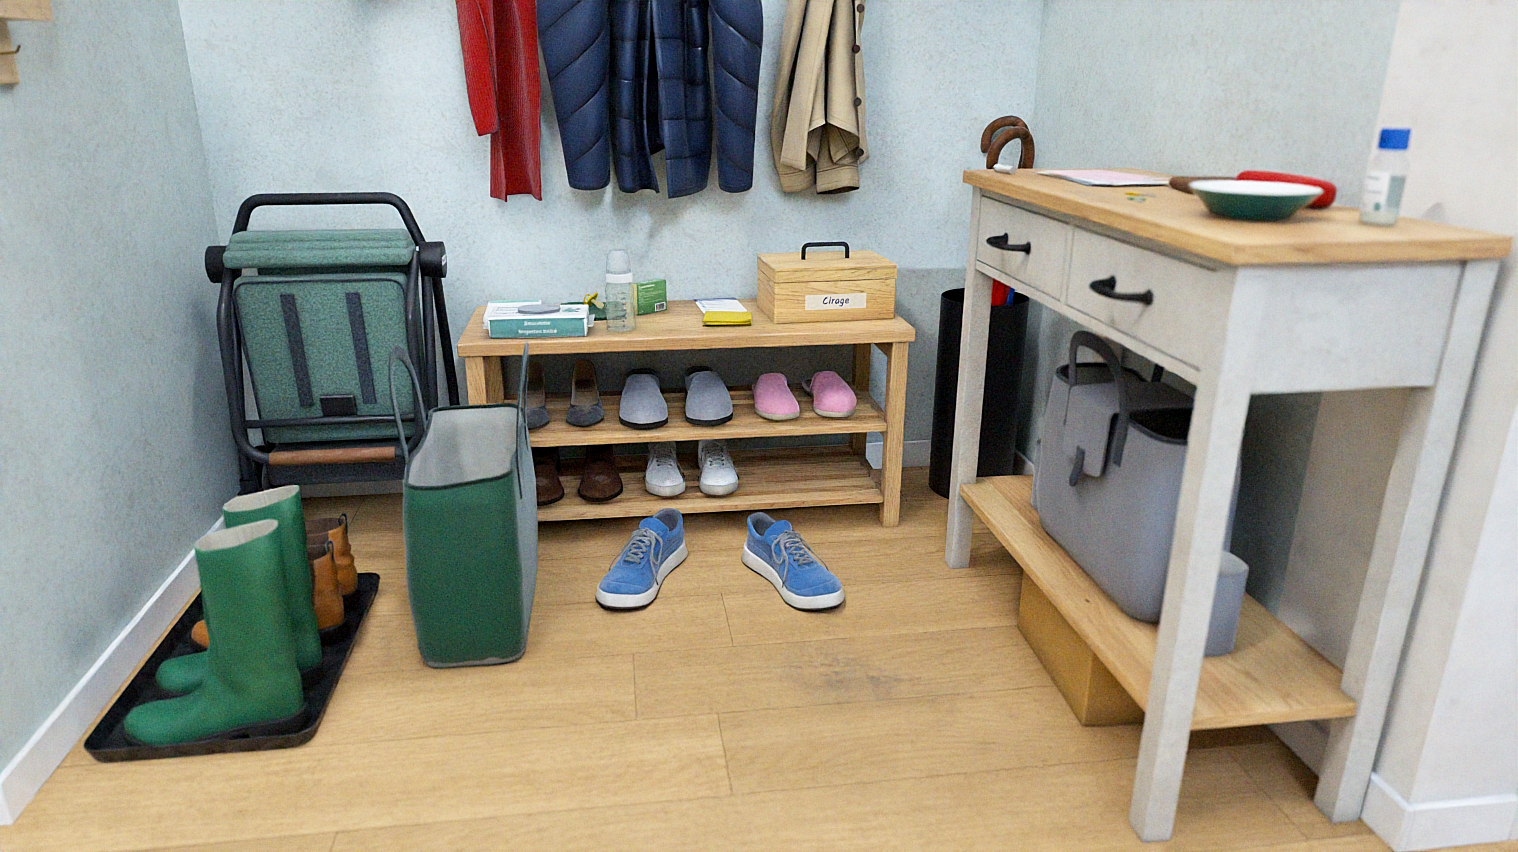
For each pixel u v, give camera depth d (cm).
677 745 151.2
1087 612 151.7
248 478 204.0
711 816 136.8
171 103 197.0
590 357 238.2
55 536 150.1
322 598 173.7
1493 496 115.1
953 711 159.4
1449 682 123.6
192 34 204.5
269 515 153.3
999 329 222.4
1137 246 127.6
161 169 191.3
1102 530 154.5
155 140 189.3
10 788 134.7
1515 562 118.8
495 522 162.0
